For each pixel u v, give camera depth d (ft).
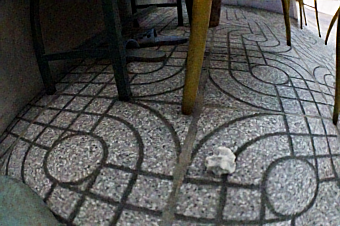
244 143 1.181
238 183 0.961
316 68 1.996
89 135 1.363
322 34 4.407
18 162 1.153
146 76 1.996
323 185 0.747
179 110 1.508
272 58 2.194
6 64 1.401
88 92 1.852
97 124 1.455
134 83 1.902
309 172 0.886
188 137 1.275
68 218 0.844
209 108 1.496
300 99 1.481
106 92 1.817
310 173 0.876
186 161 1.122
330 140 1.015
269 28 3.455
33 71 1.841
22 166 1.125
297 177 0.894
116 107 1.609
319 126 1.173
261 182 0.937
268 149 1.112
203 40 1.206
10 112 1.555
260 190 0.899
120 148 1.245
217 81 1.809
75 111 1.617
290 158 1.020
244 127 1.294
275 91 1.609
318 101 1.426
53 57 1.630
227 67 2.030
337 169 0.790
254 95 1.584
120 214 0.881
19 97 1.678
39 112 1.661
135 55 2.357
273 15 4.976
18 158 1.187
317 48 2.772
